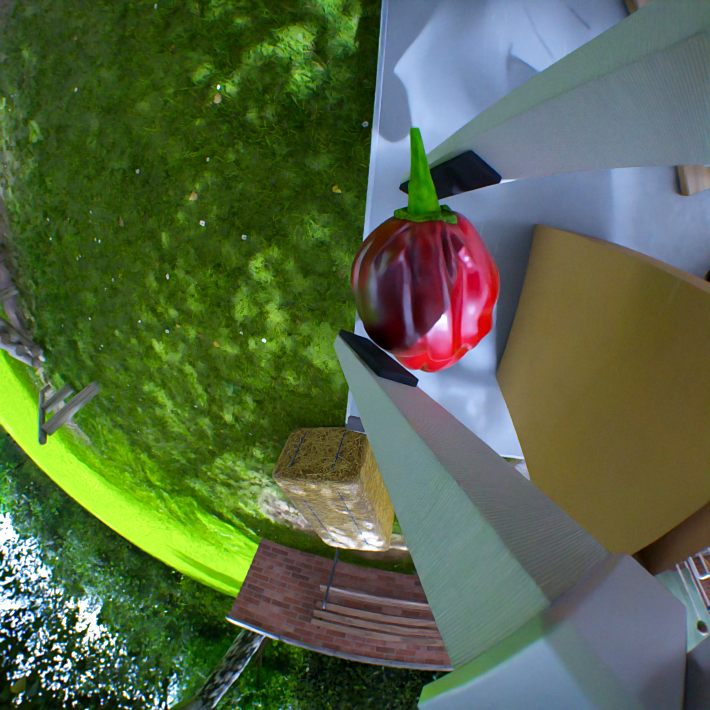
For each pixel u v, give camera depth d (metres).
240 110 0.680
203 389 1.504
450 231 0.052
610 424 0.089
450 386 0.271
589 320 0.111
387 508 1.492
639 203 0.128
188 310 1.201
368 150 0.699
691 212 0.108
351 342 0.070
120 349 1.540
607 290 0.096
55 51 0.483
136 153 0.805
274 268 0.989
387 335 0.063
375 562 2.584
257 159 0.772
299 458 1.234
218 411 1.586
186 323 1.250
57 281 1.365
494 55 0.109
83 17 0.405
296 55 0.554
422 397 0.051
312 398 1.316
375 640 1.997
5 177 0.943
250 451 1.752
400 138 0.163
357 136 0.680
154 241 1.029
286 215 0.867
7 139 0.769
